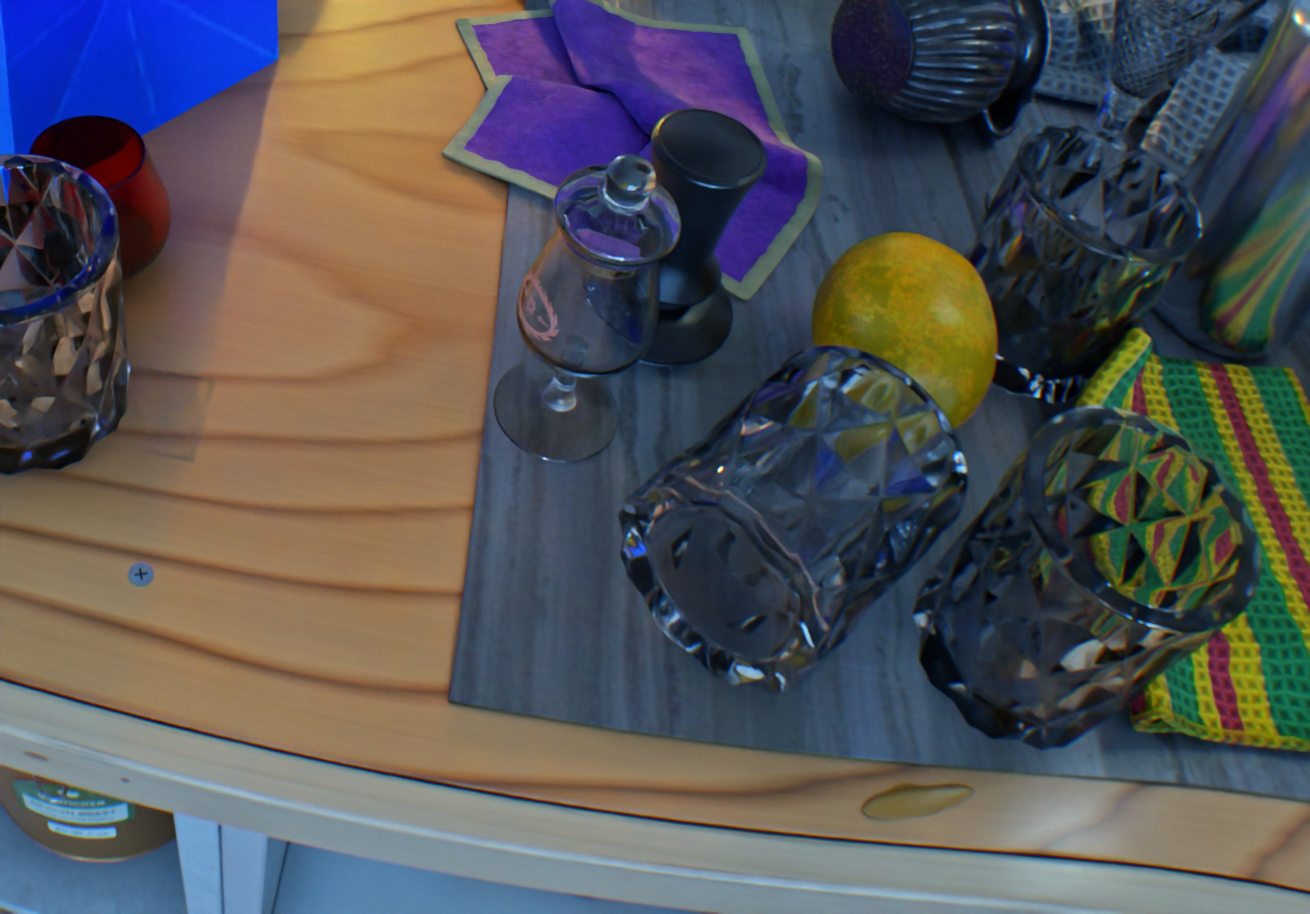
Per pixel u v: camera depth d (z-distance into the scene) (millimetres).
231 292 503
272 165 570
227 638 374
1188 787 311
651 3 689
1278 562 361
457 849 324
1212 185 448
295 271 514
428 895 628
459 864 333
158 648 371
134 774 340
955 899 292
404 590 390
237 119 597
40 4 507
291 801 329
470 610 381
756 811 321
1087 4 625
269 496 421
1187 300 462
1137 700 325
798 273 511
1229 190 437
